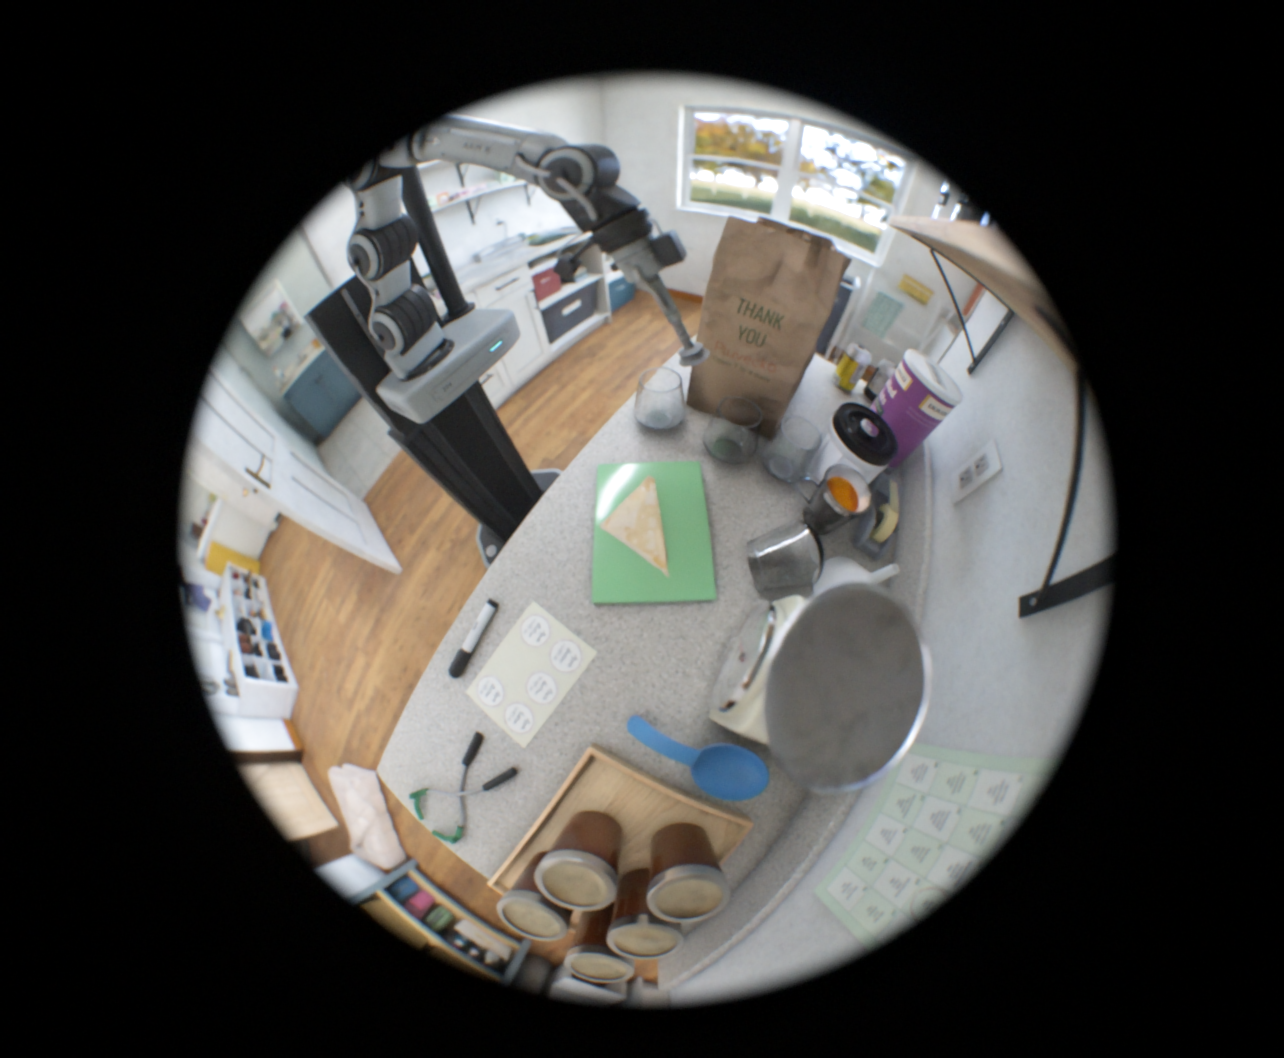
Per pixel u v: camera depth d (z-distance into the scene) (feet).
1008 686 0.381
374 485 5.290
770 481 1.567
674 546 1.393
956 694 0.591
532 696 1.153
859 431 1.235
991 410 0.777
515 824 0.894
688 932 0.602
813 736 0.581
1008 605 0.512
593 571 1.351
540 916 0.430
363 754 3.013
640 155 3.666
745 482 1.564
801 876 0.571
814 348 1.127
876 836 0.485
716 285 1.045
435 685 1.151
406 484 5.249
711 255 6.208
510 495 3.440
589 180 0.432
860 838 0.536
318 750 2.778
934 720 0.626
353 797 2.133
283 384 3.895
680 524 1.436
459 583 4.401
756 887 0.655
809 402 1.841
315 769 2.529
